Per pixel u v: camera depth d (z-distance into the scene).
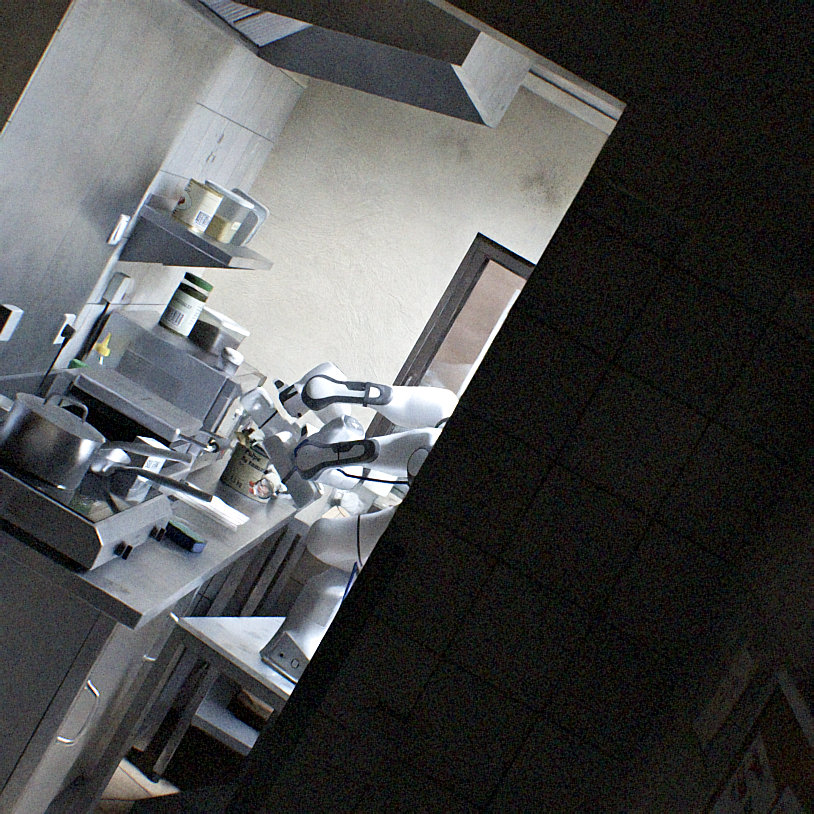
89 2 3.827
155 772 5.743
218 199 5.208
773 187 2.522
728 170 2.526
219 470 5.684
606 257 2.543
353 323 6.305
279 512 5.573
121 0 4.010
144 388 4.927
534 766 2.584
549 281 2.551
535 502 2.567
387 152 6.268
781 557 2.254
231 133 5.634
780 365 2.529
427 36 3.689
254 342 6.338
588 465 2.558
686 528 2.550
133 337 5.276
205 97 5.117
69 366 5.121
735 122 2.522
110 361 5.285
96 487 4.123
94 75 4.111
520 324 2.558
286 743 2.612
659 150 2.533
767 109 2.518
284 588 6.364
